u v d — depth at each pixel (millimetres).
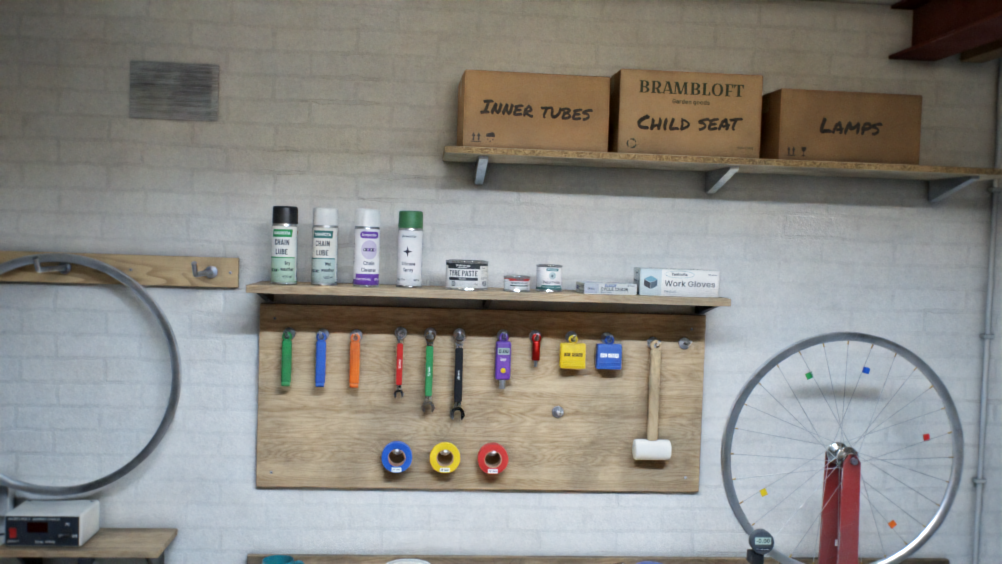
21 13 2595
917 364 2519
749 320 2795
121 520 2677
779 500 2827
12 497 2632
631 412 2759
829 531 2585
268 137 2662
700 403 2774
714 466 2807
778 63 2768
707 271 2586
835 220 2803
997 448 2874
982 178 2677
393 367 2699
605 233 2750
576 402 2745
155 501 2682
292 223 2506
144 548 2509
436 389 2711
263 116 2659
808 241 2799
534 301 2742
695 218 2769
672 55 2742
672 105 2509
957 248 2836
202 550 2699
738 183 2775
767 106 2614
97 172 2630
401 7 2675
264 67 2653
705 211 2771
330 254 2534
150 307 2576
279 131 2664
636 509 2794
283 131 2665
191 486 2688
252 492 2703
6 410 2639
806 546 2840
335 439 2695
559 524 2777
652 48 2737
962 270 2841
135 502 2678
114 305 2649
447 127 2700
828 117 2536
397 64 2681
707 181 2749
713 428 2801
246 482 2700
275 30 2651
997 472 2878
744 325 2795
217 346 2677
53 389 2646
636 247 2759
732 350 2795
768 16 2760
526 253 2734
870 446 2842
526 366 2729
